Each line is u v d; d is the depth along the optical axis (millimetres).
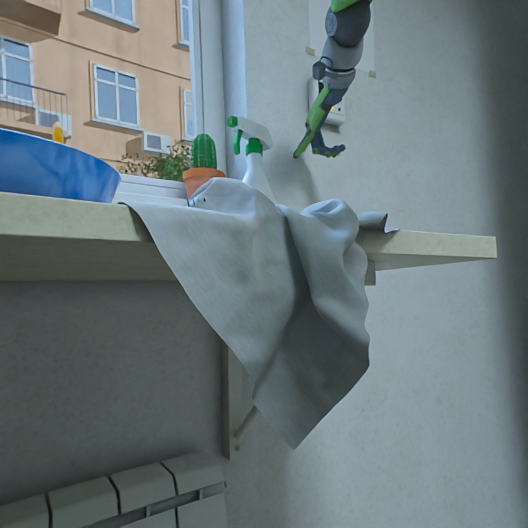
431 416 1117
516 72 1470
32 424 665
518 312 1360
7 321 660
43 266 467
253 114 926
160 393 764
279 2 991
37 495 634
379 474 1008
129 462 729
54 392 682
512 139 1433
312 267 364
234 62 970
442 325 1179
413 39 1224
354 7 741
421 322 1138
